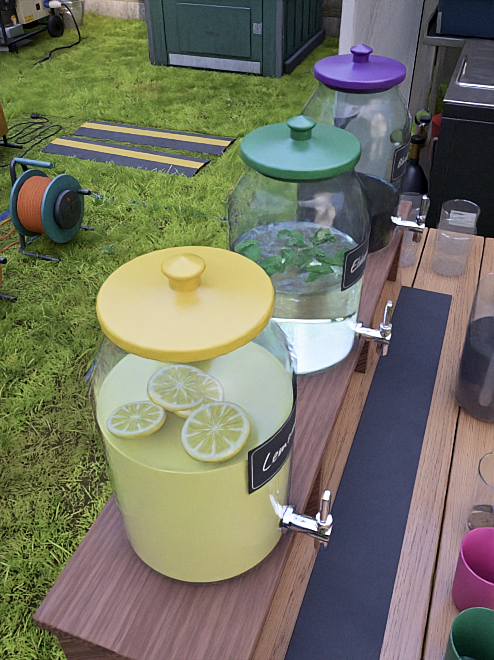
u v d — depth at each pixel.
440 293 1.223
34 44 5.449
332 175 0.647
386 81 0.859
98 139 3.796
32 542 1.640
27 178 2.669
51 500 1.754
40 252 2.785
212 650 0.536
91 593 0.577
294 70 4.781
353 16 1.502
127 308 0.451
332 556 0.784
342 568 0.771
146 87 4.516
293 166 0.640
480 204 1.737
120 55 5.104
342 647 0.697
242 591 0.577
